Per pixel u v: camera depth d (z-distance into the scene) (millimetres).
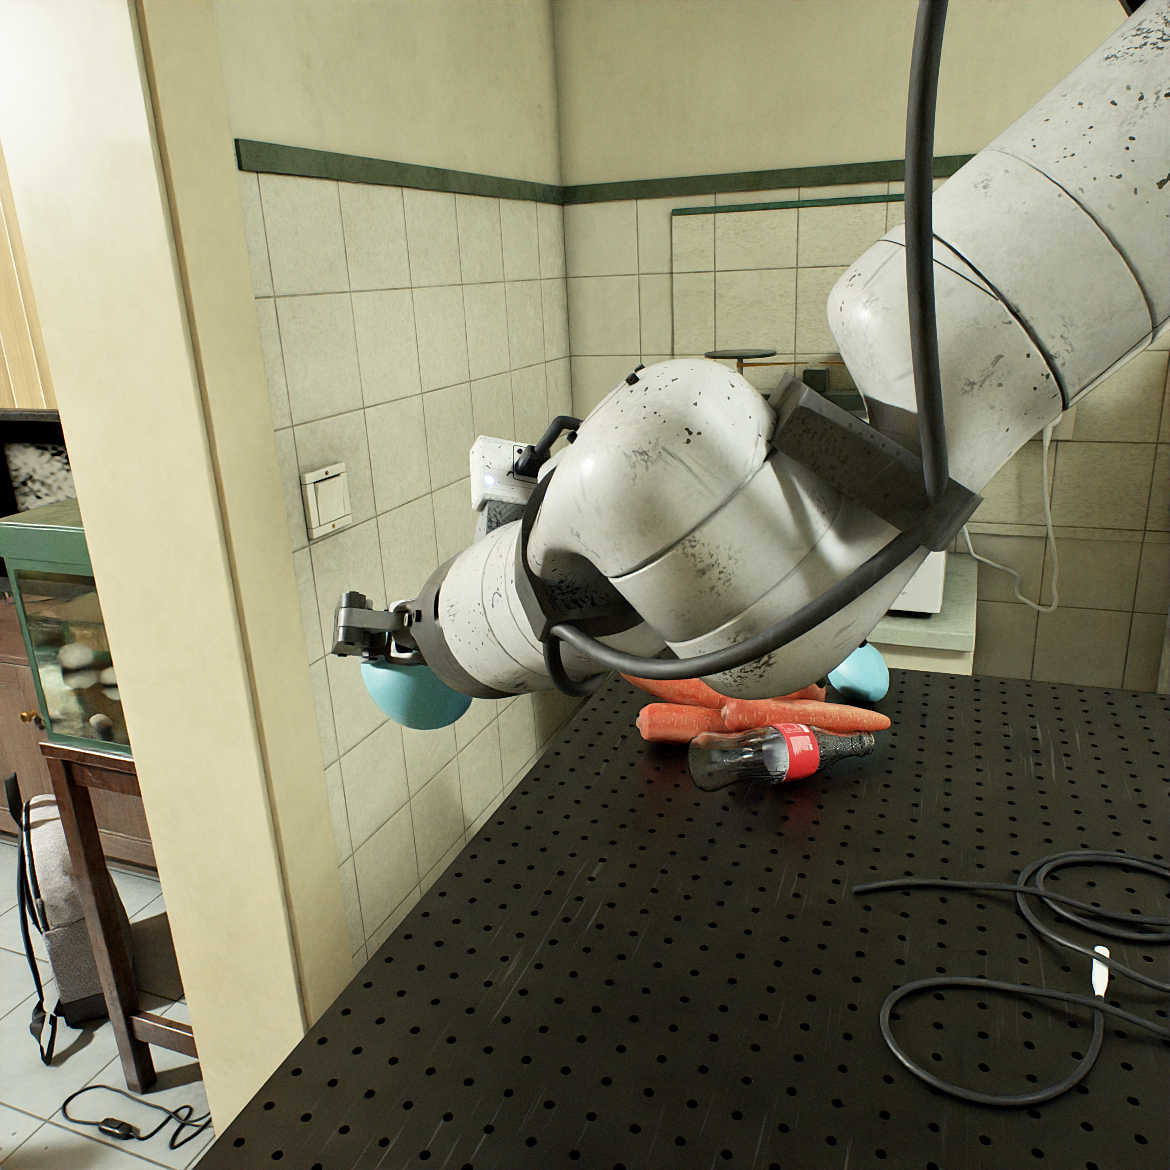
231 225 1022
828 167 1639
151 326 1000
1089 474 1636
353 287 1247
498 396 1648
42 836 1808
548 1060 569
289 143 1113
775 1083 546
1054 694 1005
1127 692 1002
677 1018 597
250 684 1118
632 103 1730
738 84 1656
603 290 1855
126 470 1075
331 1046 587
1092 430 1614
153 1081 1726
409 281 1367
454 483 1530
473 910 707
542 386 1812
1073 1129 509
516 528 369
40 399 2492
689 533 257
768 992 614
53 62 944
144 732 1200
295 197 1130
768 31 1614
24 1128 1649
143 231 967
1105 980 600
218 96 991
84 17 915
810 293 1712
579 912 699
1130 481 1617
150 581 1115
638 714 1006
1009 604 1757
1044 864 729
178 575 1095
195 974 1315
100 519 1114
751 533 256
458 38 1440
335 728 1284
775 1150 505
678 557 259
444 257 1450
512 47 1600
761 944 658
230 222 1020
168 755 1197
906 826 786
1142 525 1631
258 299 1086
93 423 1072
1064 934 654
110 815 2249
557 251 1829
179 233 961
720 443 253
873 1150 502
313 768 1226
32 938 2135
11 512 2335
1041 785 836
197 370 1005
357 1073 566
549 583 319
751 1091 542
